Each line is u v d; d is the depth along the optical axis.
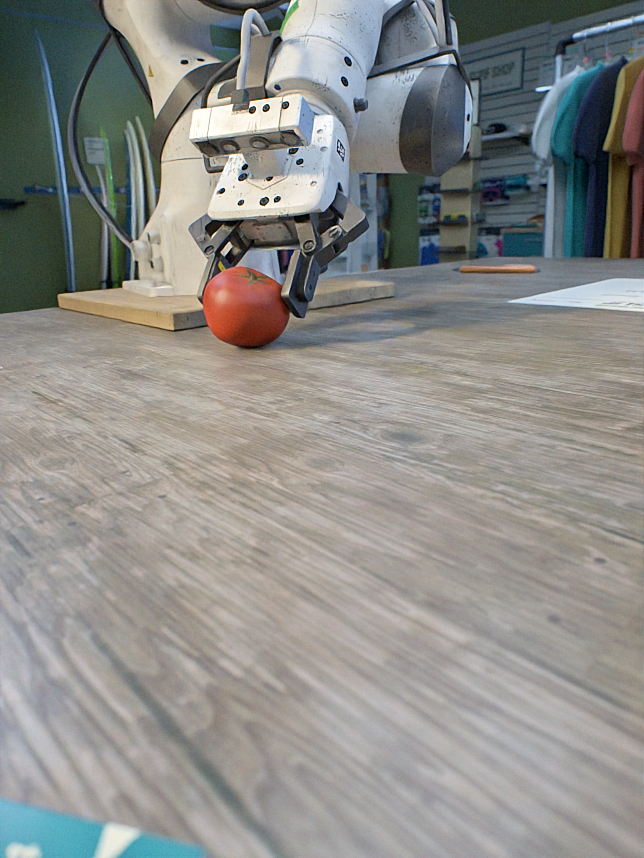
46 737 0.110
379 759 0.103
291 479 0.218
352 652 0.129
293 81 0.486
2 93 5.721
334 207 0.464
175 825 0.093
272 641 0.133
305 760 0.103
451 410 0.289
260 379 0.363
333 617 0.141
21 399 0.341
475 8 5.014
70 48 6.019
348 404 0.305
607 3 4.290
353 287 0.686
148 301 0.635
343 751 0.105
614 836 0.089
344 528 0.181
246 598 0.149
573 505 0.190
